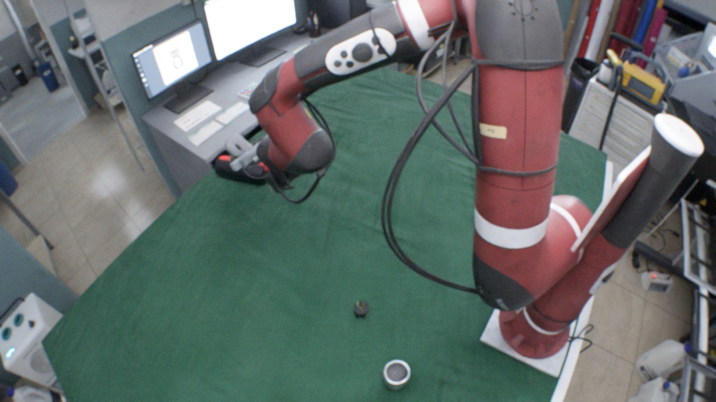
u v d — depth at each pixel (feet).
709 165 3.328
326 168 2.108
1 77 13.228
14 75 13.712
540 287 1.554
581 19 9.063
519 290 1.519
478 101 1.104
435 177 3.720
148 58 4.110
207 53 5.017
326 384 2.342
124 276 2.884
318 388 2.320
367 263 3.035
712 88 4.167
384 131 4.253
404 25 1.419
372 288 2.875
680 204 6.152
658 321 4.798
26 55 14.240
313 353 2.502
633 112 4.959
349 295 2.834
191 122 4.643
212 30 4.759
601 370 4.393
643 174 1.211
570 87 7.589
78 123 9.718
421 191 3.586
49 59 14.763
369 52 1.490
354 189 3.611
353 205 3.469
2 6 11.156
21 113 11.509
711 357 2.431
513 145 1.123
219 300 2.776
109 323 2.536
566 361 2.365
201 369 2.359
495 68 1.014
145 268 2.958
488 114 1.124
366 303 2.678
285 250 3.125
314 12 6.749
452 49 10.278
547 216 1.322
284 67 1.661
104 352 2.342
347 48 1.508
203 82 5.507
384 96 4.809
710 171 3.359
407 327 2.643
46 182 7.581
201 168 4.576
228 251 3.112
